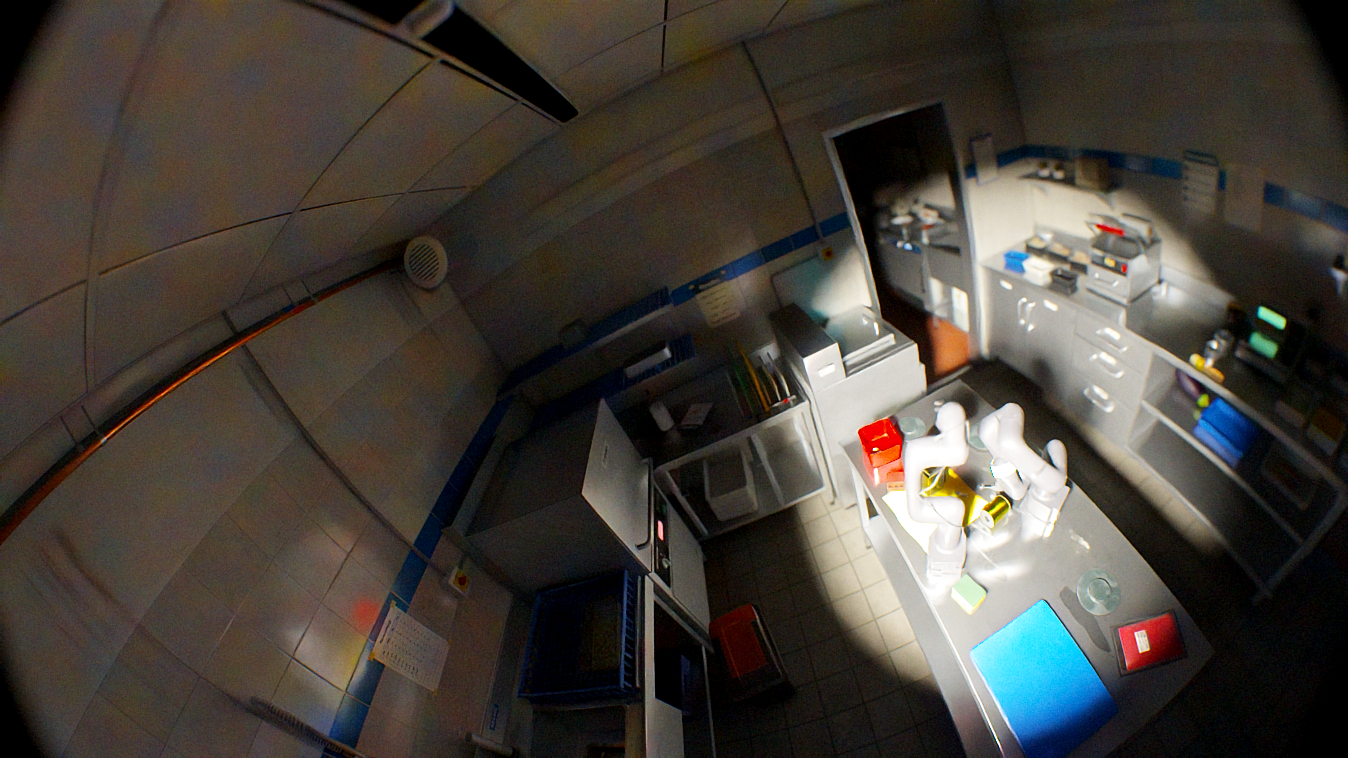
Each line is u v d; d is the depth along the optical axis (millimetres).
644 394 2536
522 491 1489
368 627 875
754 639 1458
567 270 2112
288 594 671
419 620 1077
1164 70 505
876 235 3950
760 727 1475
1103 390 1345
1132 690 357
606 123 1732
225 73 195
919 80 1591
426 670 987
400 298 1628
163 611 303
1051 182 1512
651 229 2031
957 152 1785
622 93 1647
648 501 1714
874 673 1440
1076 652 529
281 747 410
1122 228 1144
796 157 1857
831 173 1899
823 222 2040
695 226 2035
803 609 1918
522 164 1798
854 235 2067
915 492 900
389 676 847
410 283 1733
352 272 1342
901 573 1575
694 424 2231
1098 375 1361
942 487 1178
